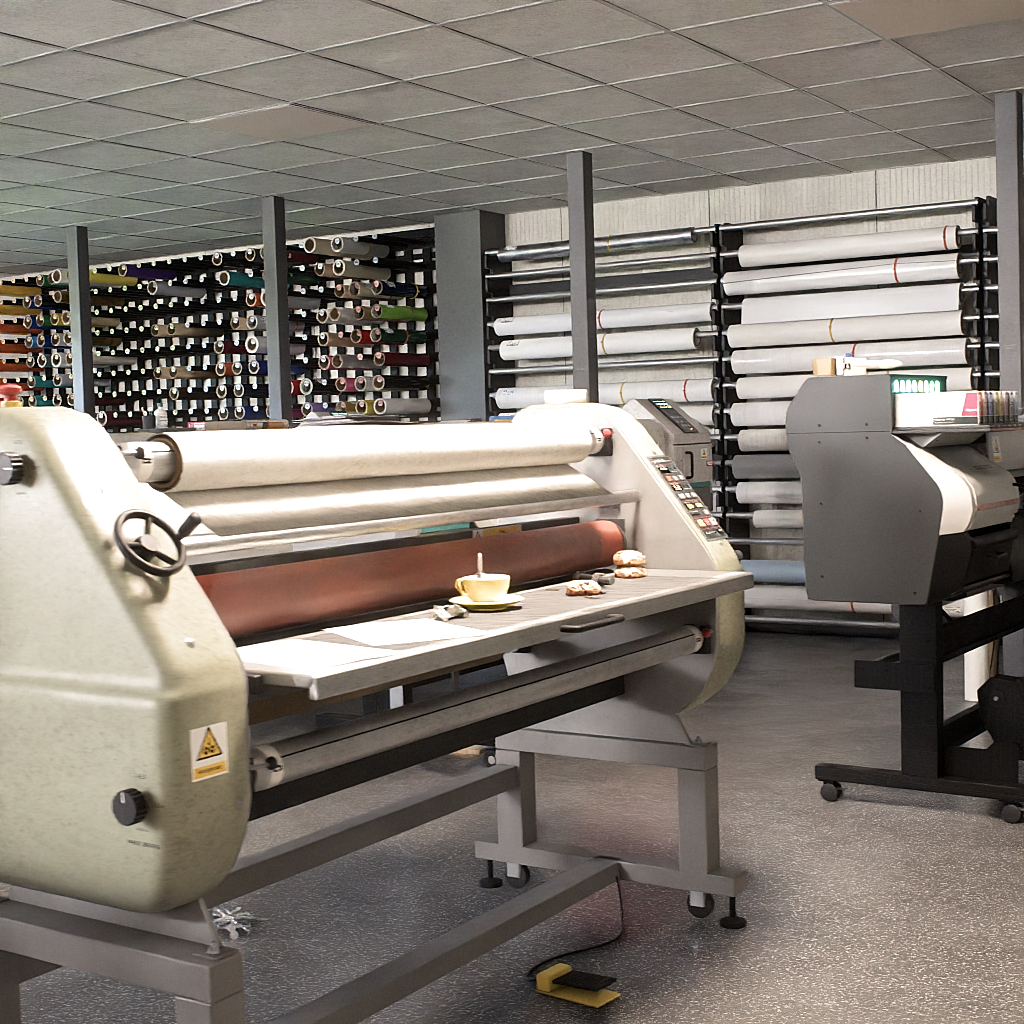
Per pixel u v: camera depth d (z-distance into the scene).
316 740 2.507
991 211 8.032
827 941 3.668
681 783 3.825
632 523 3.856
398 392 10.467
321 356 10.093
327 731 2.547
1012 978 3.379
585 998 3.329
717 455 9.168
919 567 4.367
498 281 9.793
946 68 6.079
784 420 8.633
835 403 4.483
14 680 2.366
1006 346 6.632
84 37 5.215
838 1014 3.212
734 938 3.713
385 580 2.999
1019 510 5.212
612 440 3.871
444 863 4.438
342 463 2.934
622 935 3.762
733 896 3.766
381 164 7.931
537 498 3.430
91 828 2.278
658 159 8.037
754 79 6.196
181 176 8.092
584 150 7.710
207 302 10.662
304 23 5.142
